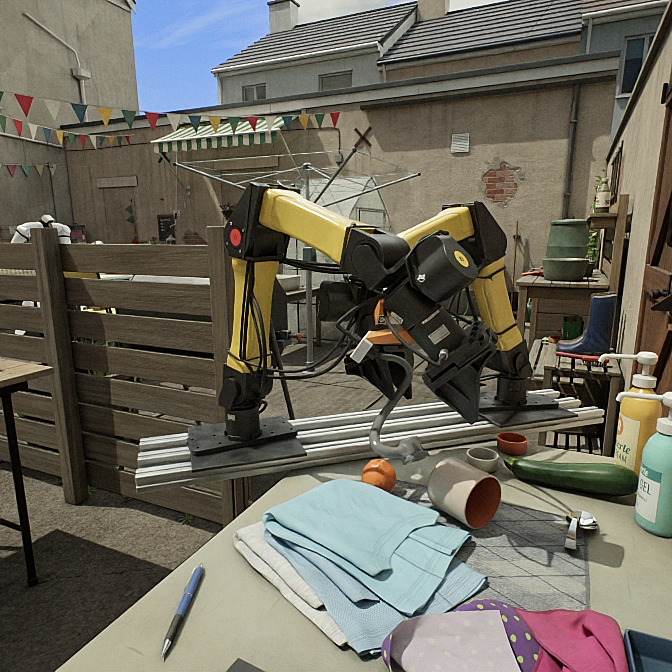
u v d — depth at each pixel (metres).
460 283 0.592
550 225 6.458
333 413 3.277
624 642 0.497
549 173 6.350
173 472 0.831
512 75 6.298
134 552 1.860
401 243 0.670
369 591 0.576
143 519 2.072
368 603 0.563
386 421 1.047
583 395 2.721
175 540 1.931
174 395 1.905
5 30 8.687
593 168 6.139
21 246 2.113
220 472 0.862
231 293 1.641
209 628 0.541
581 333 3.116
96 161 9.555
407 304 0.630
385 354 0.797
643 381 0.811
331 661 0.499
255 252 0.794
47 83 9.418
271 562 0.624
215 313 1.655
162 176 8.959
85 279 1.989
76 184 9.894
